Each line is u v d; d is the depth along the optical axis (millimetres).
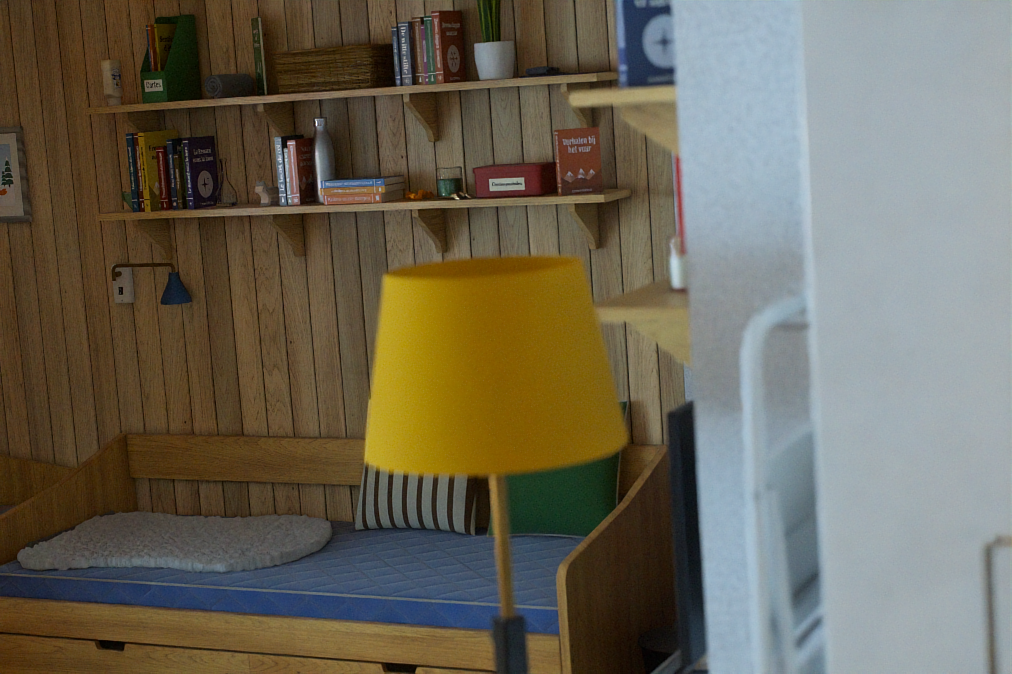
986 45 2011
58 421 6578
